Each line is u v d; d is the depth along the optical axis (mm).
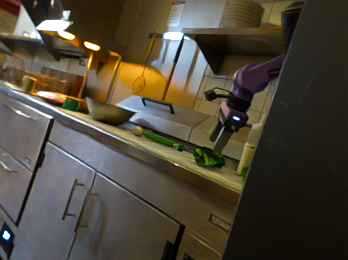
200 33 1901
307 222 340
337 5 373
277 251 358
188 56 2382
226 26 1877
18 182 1785
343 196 320
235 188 849
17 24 5089
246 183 409
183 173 978
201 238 906
